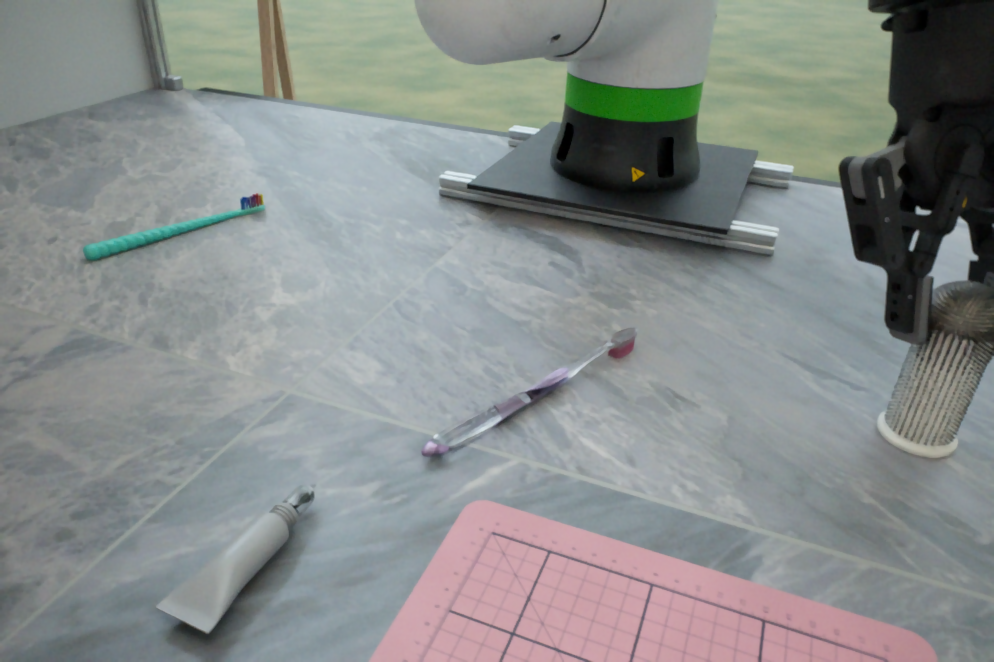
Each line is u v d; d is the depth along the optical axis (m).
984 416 0.470
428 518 0.380
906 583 0.354
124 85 1.062
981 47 0.348
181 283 0.588
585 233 0.697
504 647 0.314
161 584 0.340
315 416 0.449
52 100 0.966
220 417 0.445
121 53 1.046
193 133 0.925
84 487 0.392
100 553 0.354
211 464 0.410
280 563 0.353
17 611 0.325
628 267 0.638
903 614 0.338
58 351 0.501
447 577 0.345
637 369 0.503
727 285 0.614
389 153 0.881
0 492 0.387
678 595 0.340
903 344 0.542
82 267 0.607
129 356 0.498
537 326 0.548
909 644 0.321
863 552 0.370
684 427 0.451
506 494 0.397
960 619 0.337
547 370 0.499
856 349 0.534
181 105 1.033
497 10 0.549
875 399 0.482
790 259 0.662
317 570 0.350
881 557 0.367
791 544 0.373
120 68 1.049
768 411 0.467
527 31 0.570
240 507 0.383
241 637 0.318
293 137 0.923
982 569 0.363
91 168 0.806
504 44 0.573
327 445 0.427
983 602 0.346
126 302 0.560
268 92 1.538
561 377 0.474
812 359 0.521
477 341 0.528
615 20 0.609
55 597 0.332
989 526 0.388
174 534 0.366
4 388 0.464
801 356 0.524
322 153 0.874
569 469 0.415
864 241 0.401
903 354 0.530
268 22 1.511
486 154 0.889
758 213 0.753
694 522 0.384
